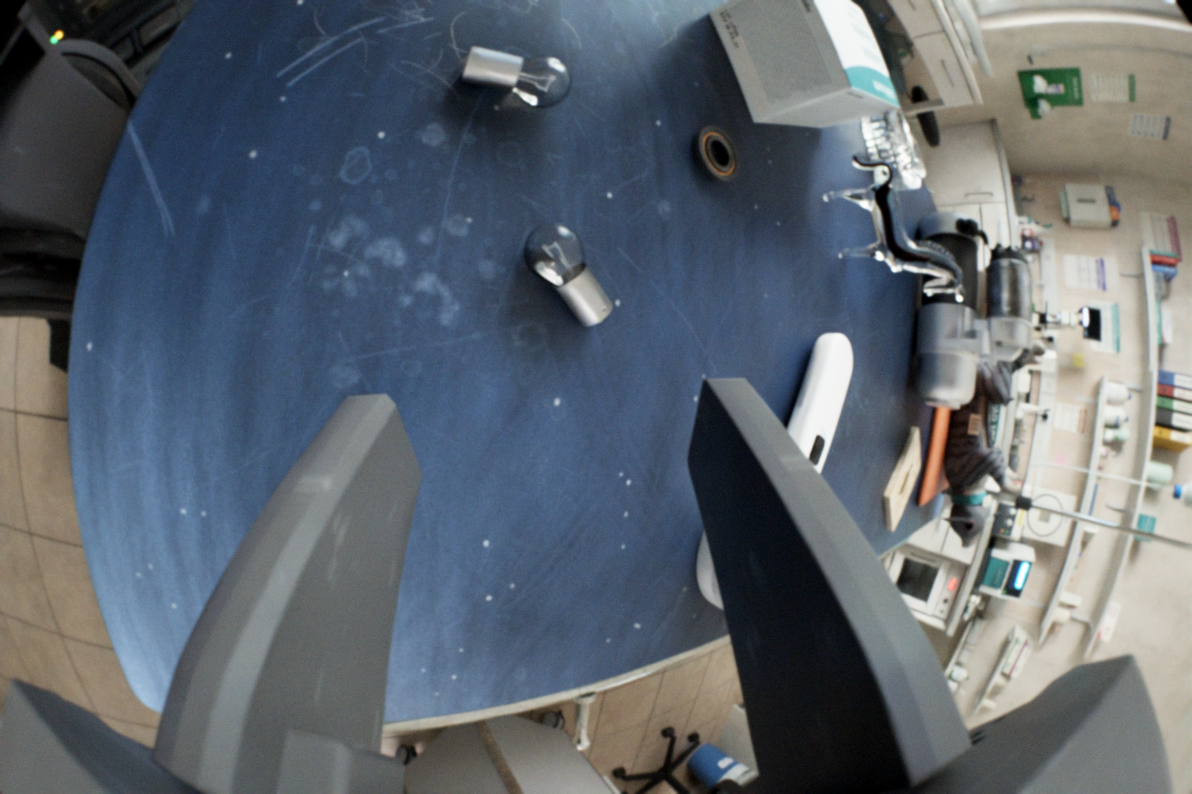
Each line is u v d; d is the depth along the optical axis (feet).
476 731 2.688
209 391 0.319
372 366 0.424
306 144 0.326
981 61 2.231
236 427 0.343
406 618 0.483
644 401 0.646
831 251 0.923
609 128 0.533
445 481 0.493
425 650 0.503
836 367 0.839
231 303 0.320
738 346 0.753
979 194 4.377
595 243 0.555
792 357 0.865
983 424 1.745
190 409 0.307
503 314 0.502
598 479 0.621
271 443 0.369
